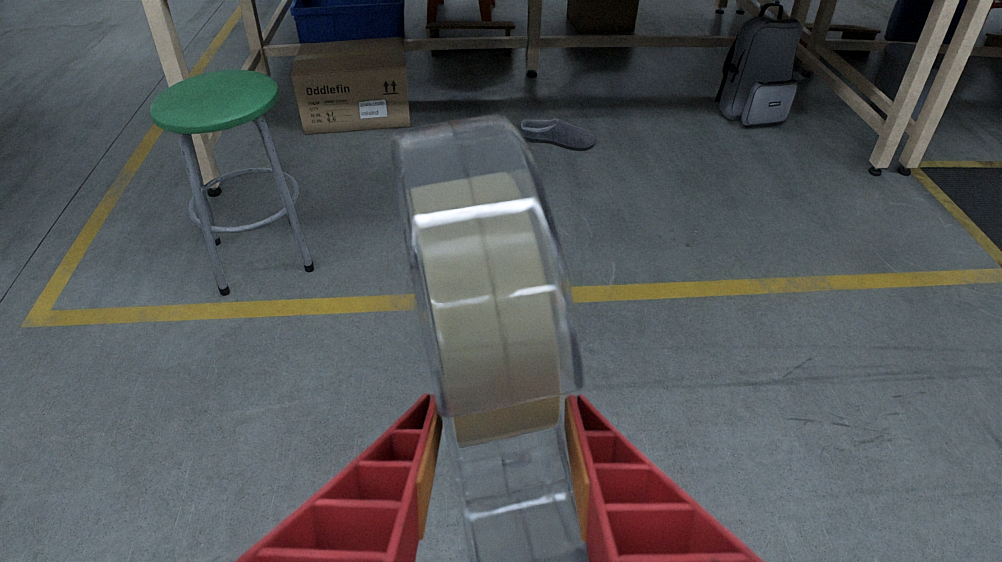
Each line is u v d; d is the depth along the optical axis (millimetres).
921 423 1363
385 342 1541
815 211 1965
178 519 1189
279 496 1233
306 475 1269
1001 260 1790
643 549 121
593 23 3028
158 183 2063
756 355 1516
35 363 1475
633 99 2523
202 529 1176
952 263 1783
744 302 1653
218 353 1509
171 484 1245
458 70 2715
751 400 1415
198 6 3415
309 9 2757
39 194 2024
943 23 1751
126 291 1670
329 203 1972
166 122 1348
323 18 2807
